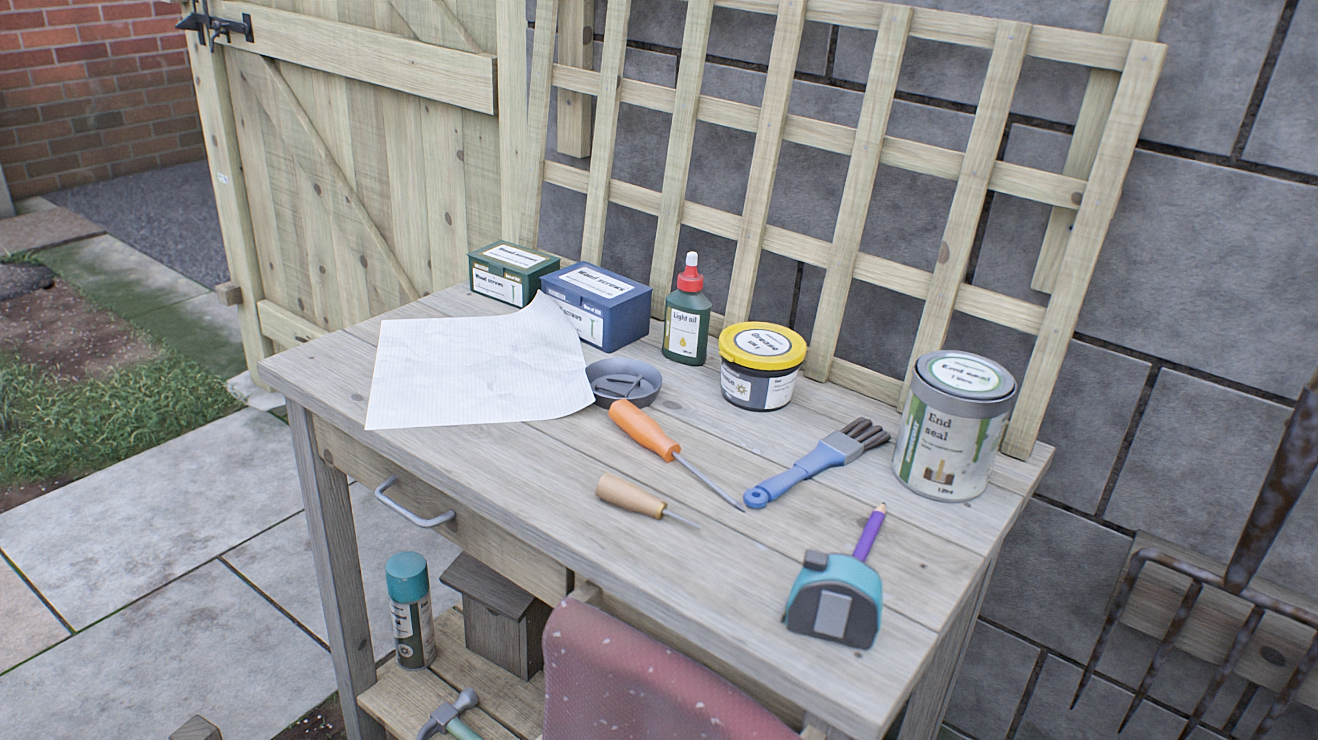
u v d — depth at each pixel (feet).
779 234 3.634
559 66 4.094
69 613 5.613
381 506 6.756
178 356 8.481
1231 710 3.442
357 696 4.429
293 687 5.226
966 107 3.236
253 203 7.126
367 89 5.689
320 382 3.439
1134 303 3.117
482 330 3.893
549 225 4.788
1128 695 3.698
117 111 12.711
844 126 3.386
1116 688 3.722
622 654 2.592
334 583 4.032
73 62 12.022
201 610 5.709
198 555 6.162
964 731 4.332
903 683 2.296
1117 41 2.743
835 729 2.348
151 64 12.869
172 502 6.643
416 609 4.388
